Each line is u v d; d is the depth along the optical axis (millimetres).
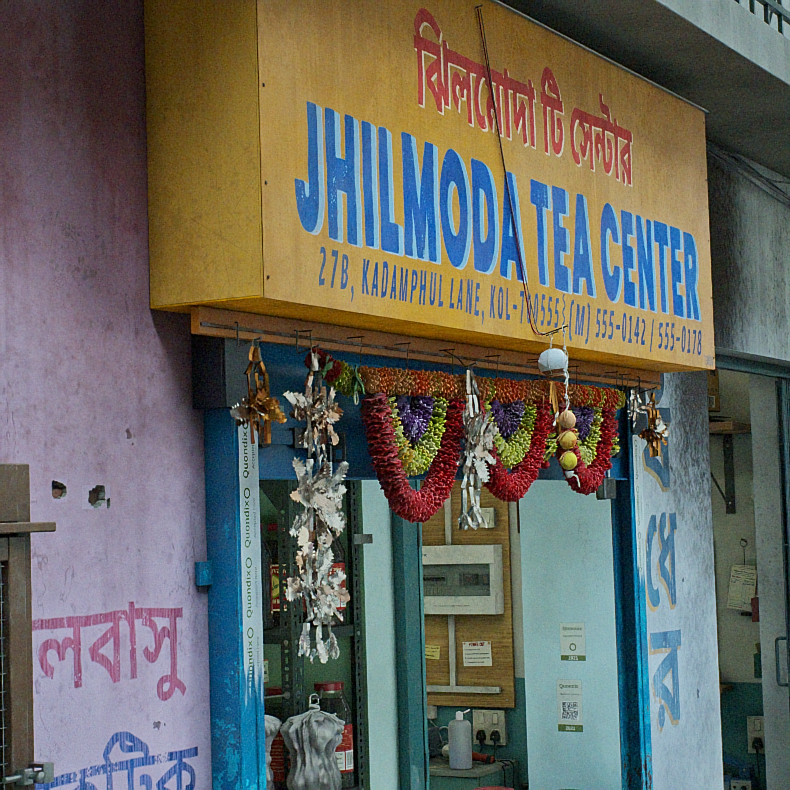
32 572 2663
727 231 5515
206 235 2898
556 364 3722
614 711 4563
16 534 2560
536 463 3839
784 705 6318
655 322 4315
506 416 3772
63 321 2759
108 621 2808
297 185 2942
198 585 3009
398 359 3576
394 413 3341
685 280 4513
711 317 4667
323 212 3008
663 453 4934
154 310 2961
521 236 3685
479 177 3527
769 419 6390
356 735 5465
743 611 6798
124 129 2920
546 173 3811
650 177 4346
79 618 2748
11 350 2652
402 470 3337
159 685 2911
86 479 2784
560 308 3833
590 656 4602
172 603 2957
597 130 4072
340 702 5382
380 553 5582
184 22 2938
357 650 5447
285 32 2938
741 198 5659
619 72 4208
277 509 5180
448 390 3529
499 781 7082
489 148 3575
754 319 5701
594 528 4611
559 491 4665
